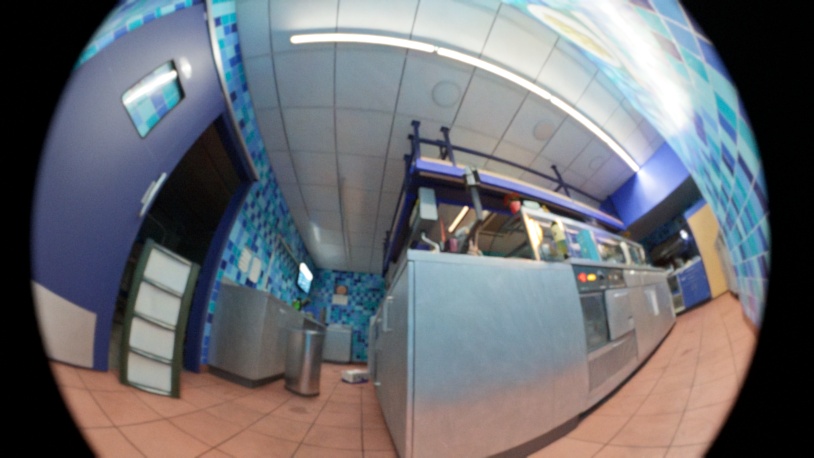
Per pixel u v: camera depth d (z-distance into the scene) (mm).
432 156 2262
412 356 595
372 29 1039
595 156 1832
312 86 1461
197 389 708
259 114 1621
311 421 900
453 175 1576
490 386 574
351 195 2904
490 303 722
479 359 617
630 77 455
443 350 617
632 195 1906
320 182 2648
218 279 1466
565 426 504
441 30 1032
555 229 1095
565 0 240
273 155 2156
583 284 885
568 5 264
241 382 1178
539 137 1818
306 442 629
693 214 1088
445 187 1772
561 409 533
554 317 738
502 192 1832
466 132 1933
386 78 1452
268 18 770
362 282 5642
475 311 698
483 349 636
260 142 1897
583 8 209
